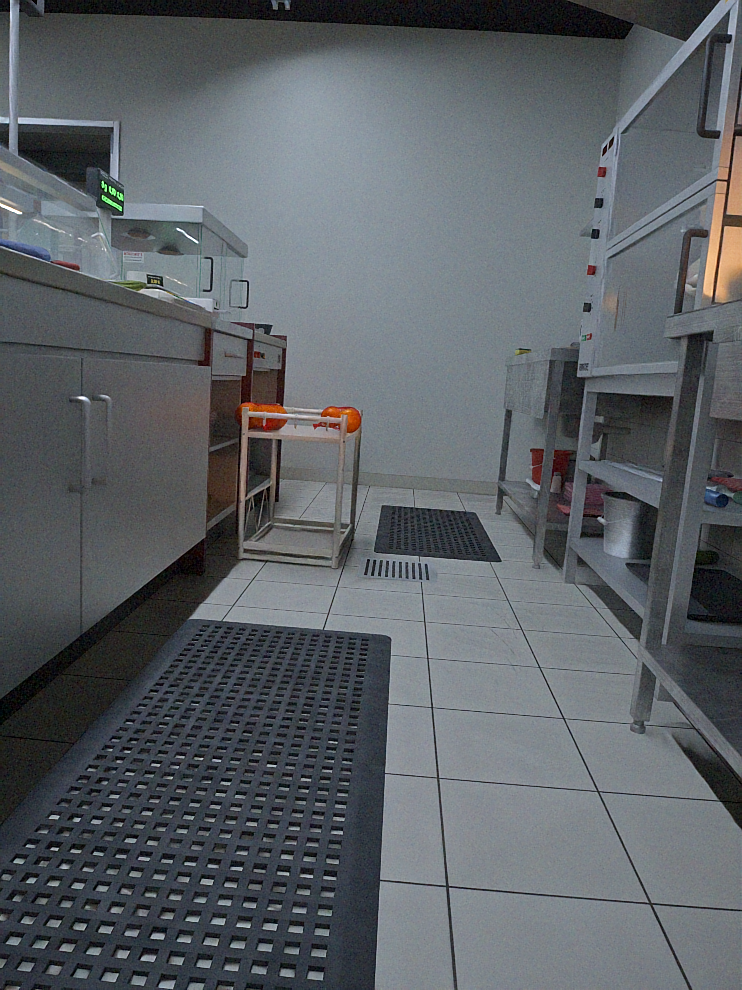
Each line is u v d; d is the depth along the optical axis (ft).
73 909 3.106
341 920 3.166
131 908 3.142
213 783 4.162
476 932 3.187
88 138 27.546
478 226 15.404
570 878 3.589
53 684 5.335
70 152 29.496
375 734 4.901
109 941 2.946
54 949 2.881
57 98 15.401
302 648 6.331
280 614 7.268
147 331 6.192
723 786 4.549
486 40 14.786
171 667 5.800
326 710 5.184
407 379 16.010
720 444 8.889
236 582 8.253
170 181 15.572
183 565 8.431
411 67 14.947
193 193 15.589
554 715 5.418
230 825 3.784
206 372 7.844
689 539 5.568
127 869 3.388
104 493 5.332
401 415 16.147
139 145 15.480
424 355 15.906
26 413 4.118
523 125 15.023
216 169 15.483
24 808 3.806
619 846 3.872
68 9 14.917
